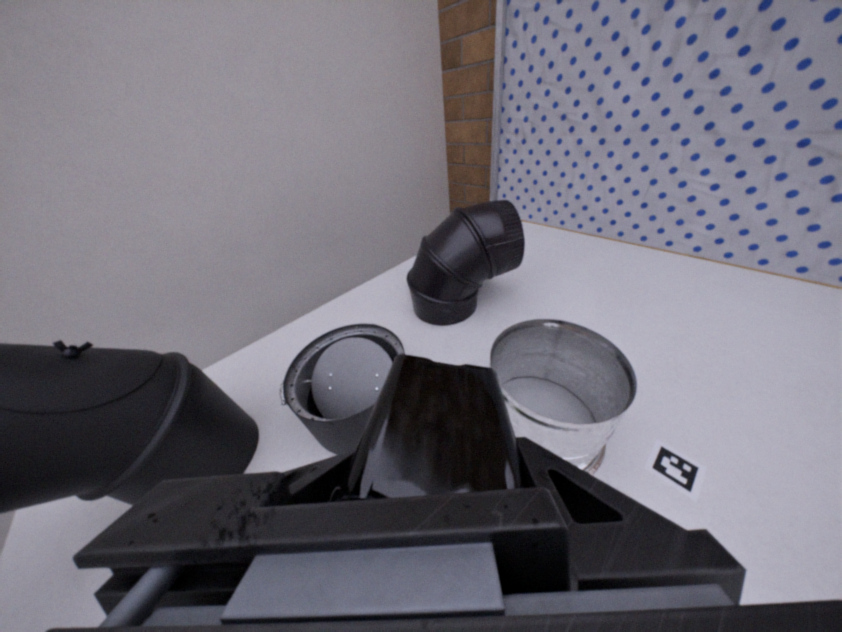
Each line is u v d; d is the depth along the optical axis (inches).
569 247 30.33
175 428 11.83
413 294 22.36
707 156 21.96
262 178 29.36
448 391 4.05
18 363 9.17
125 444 10.48
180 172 24.98
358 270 42.70
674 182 24.22
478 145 39.33
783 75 17.64
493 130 33.32
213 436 13.50
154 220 25.18
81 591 12.04
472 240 18.86
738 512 11.31
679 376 16.49
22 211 20.20
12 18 16.91
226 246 29.80
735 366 16.51
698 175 22.89
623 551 2.21
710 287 22.30
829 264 20.12
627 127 24.68
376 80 32.76
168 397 11.75
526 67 28.08
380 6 29.80
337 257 39.33
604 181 28.12
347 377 15.95
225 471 14.27
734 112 19.86
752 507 11.37
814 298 19.91
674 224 25.70
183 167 24.97
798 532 10.60
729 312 19.94
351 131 33.34
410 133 38.68
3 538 27.43
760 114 19.07
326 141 31.98
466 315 22.82
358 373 15.87
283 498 2.31
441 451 3.25
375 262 44.24
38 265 21.77
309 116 29.80
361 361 15.96
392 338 16.74
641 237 28.21
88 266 23.62
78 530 14.03
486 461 3.20
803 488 11.62
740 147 20.48
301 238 34.81
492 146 34.48
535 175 33.07
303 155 31.02
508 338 14.69
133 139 22.31
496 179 36.97
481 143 38.82
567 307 22.65
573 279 25.58
